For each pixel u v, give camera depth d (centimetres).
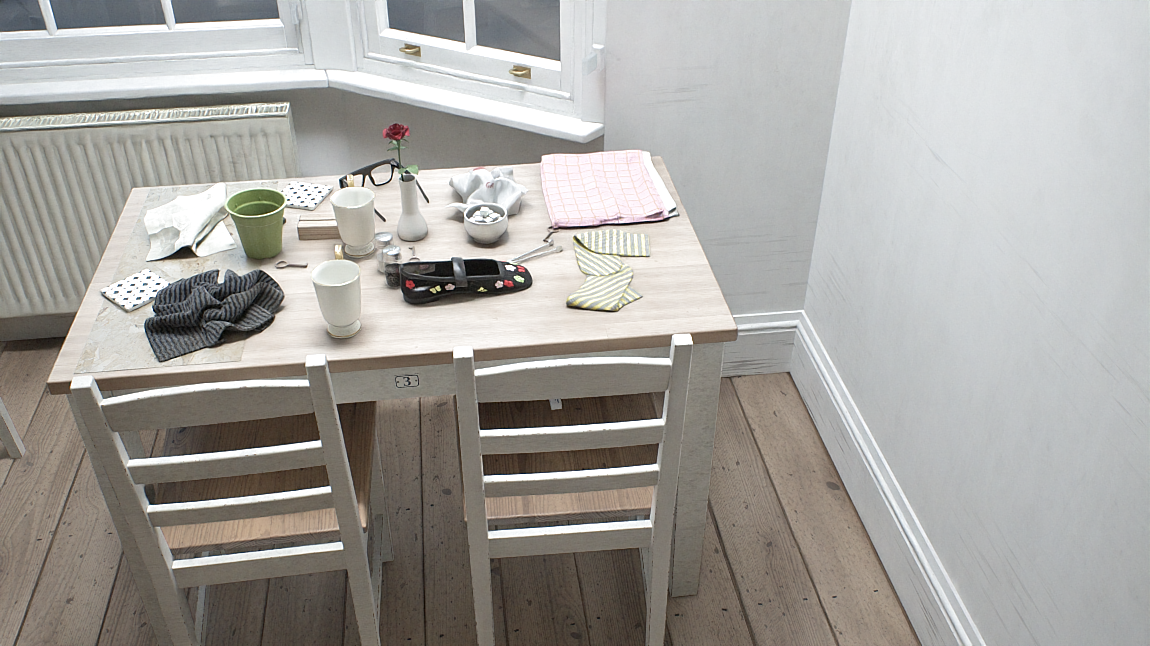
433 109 260.8
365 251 206.9
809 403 282.8
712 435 204.1
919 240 213.0
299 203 222.8
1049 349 168.5
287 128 272.7
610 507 191.8
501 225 208.3
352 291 179.4
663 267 203.8
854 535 247.3
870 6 228.0
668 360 162.5
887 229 228.3
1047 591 174.5
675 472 178.9
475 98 260.4
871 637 223.3
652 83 243.4
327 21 267.8
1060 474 168.1
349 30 267.4
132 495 166.7
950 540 209.2
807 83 248.6
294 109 282.3
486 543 187.3
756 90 247.9
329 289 177.2
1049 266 166.7
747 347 290.9
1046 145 164.9
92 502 255.7
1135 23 141.3
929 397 213.9
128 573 237.5
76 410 180.6
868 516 246.3
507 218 210.9
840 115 250.4
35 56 268.7
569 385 162.5
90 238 283.6
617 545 192.9
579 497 193.9
